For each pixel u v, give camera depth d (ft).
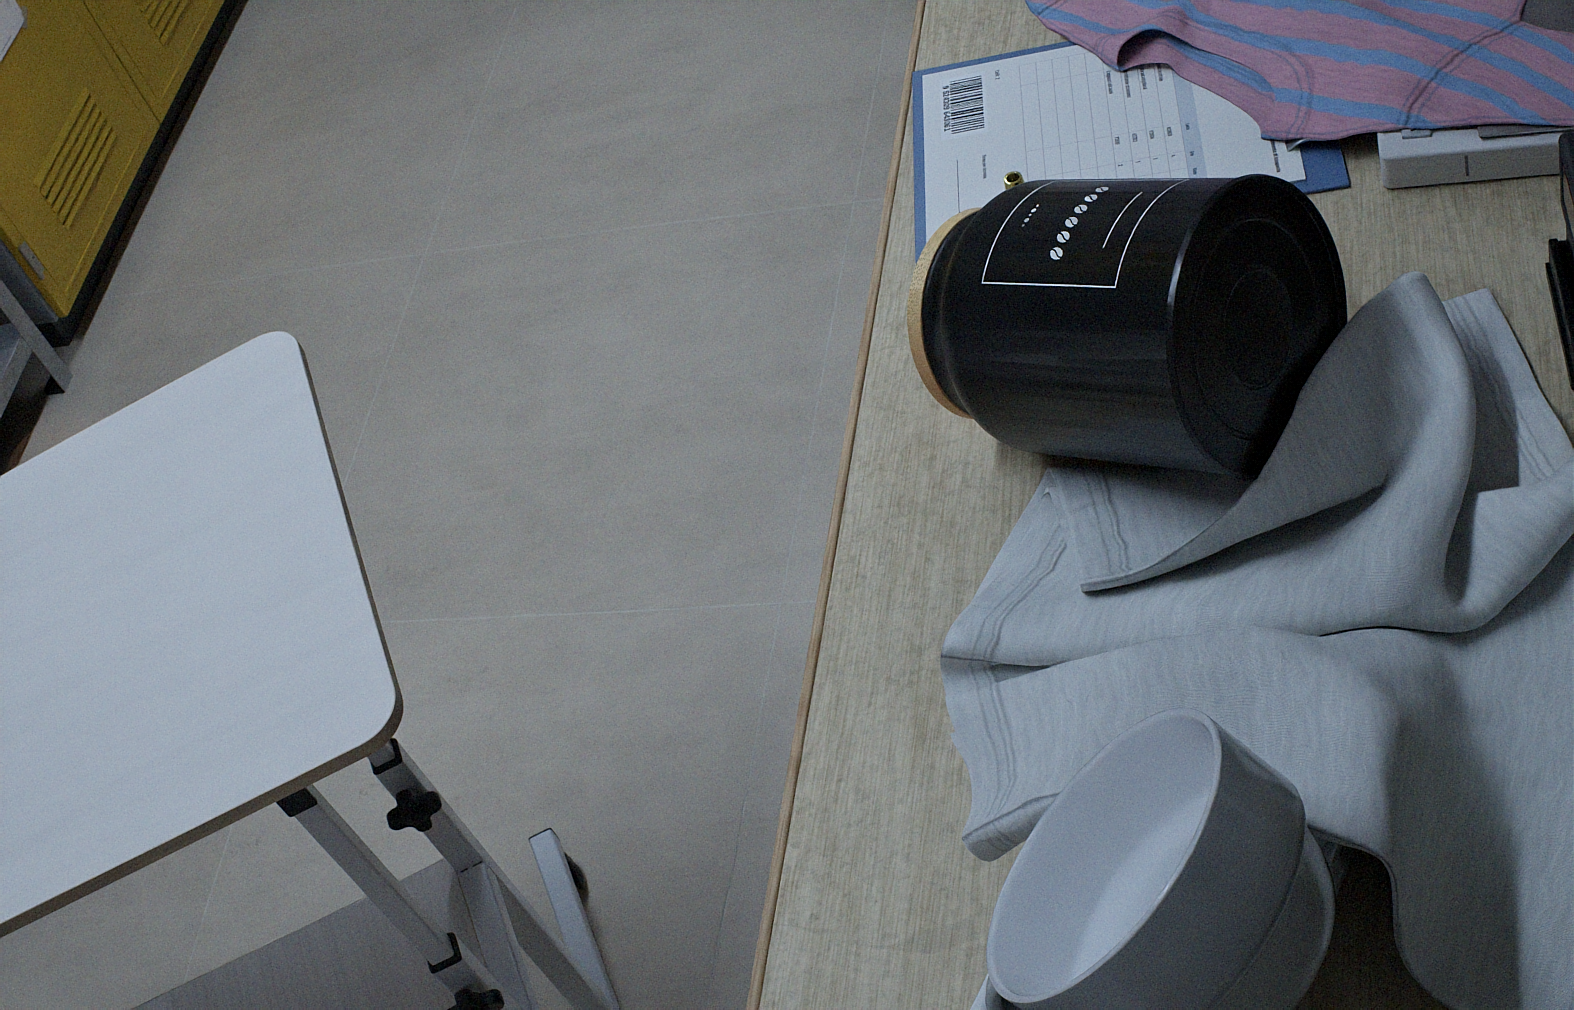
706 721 6.932
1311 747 2.511
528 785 6.986
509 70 9.643
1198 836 2.135
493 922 5.162
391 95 9.823
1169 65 3.793
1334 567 2.855
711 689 7.009
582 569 7.525
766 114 8.843
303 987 5.231
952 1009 2.763
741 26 9.303
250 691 4.117
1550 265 3.186
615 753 6.961
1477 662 2.817
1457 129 3.383
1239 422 2.903
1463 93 3.409
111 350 9.259
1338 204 3.466
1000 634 3.024
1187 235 2.776
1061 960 2.445
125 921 7.133
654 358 8.100
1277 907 2.156
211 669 4.189
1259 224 2.894
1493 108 3.359
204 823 3.937
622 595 7.390
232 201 9.690
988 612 3.067
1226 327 2.863
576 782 6.934
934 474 3.363
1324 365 2.987
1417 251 3.347
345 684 4.050
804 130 8.699
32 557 4.590
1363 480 3.006
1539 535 2.780
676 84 9.172
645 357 8.119
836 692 3.153
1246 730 2.563
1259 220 2.893
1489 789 2.654
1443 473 2.870
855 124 8.624
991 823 2.617
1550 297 3.201
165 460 4.651
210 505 4.505
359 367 8.617
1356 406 3.034
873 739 3.079
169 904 7.123
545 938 5.616
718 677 7.032
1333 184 3.485
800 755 3.106
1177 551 2.951
